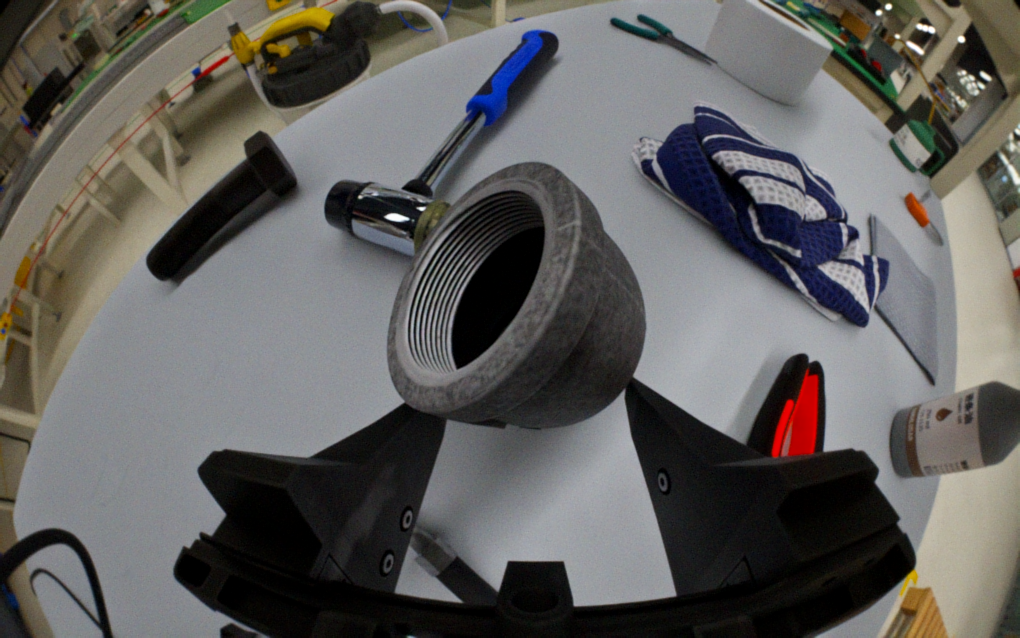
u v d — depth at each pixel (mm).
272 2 578
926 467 123
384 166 222
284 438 159
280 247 198
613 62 288
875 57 572
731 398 175
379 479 78
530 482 158
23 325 770
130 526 125
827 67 570
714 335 187
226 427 158
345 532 63
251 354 173
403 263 195
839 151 282
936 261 242
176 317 178
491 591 130
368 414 166
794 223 162
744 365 181
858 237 176
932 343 184
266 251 197
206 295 185
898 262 218
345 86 605
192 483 144
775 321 192
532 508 154
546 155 229
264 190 197
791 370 165
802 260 174
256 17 593
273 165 181
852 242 180
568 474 160
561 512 154
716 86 291
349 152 228
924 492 146
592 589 140
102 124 412
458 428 166
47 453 123
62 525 103
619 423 169
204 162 1279
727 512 59
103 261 1073
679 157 197
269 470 50
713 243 210
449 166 200
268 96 572
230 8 503
